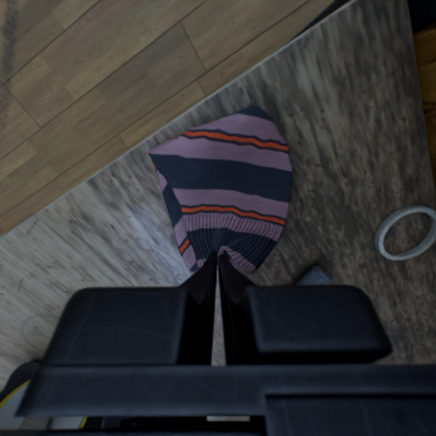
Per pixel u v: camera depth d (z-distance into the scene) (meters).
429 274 0.196
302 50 0.122
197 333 0.054
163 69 0.862
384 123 0.140
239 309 0.051
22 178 1.022
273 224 0.146
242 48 0.843
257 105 0.133
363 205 0.164
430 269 0.193
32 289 0.186
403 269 0.192
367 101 0.134
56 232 0.164
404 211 0.162
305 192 0.158
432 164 0.155
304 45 0.121
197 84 0.888
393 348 0.239
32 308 0.195
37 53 0.826
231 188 0.149
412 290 0.203
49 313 0.198
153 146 0.141
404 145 0.146
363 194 0.160
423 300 0.209
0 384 0.240
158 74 0.869
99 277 0.183
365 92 0.132
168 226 0.165
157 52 0.838
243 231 0.146
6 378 0.236
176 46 0.832
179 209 0.155
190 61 0.854
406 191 0.160
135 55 0.840
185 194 0.143
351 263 0.187
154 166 0.144
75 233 0.165
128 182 0.150
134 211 0.159
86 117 0.924
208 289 0.087
